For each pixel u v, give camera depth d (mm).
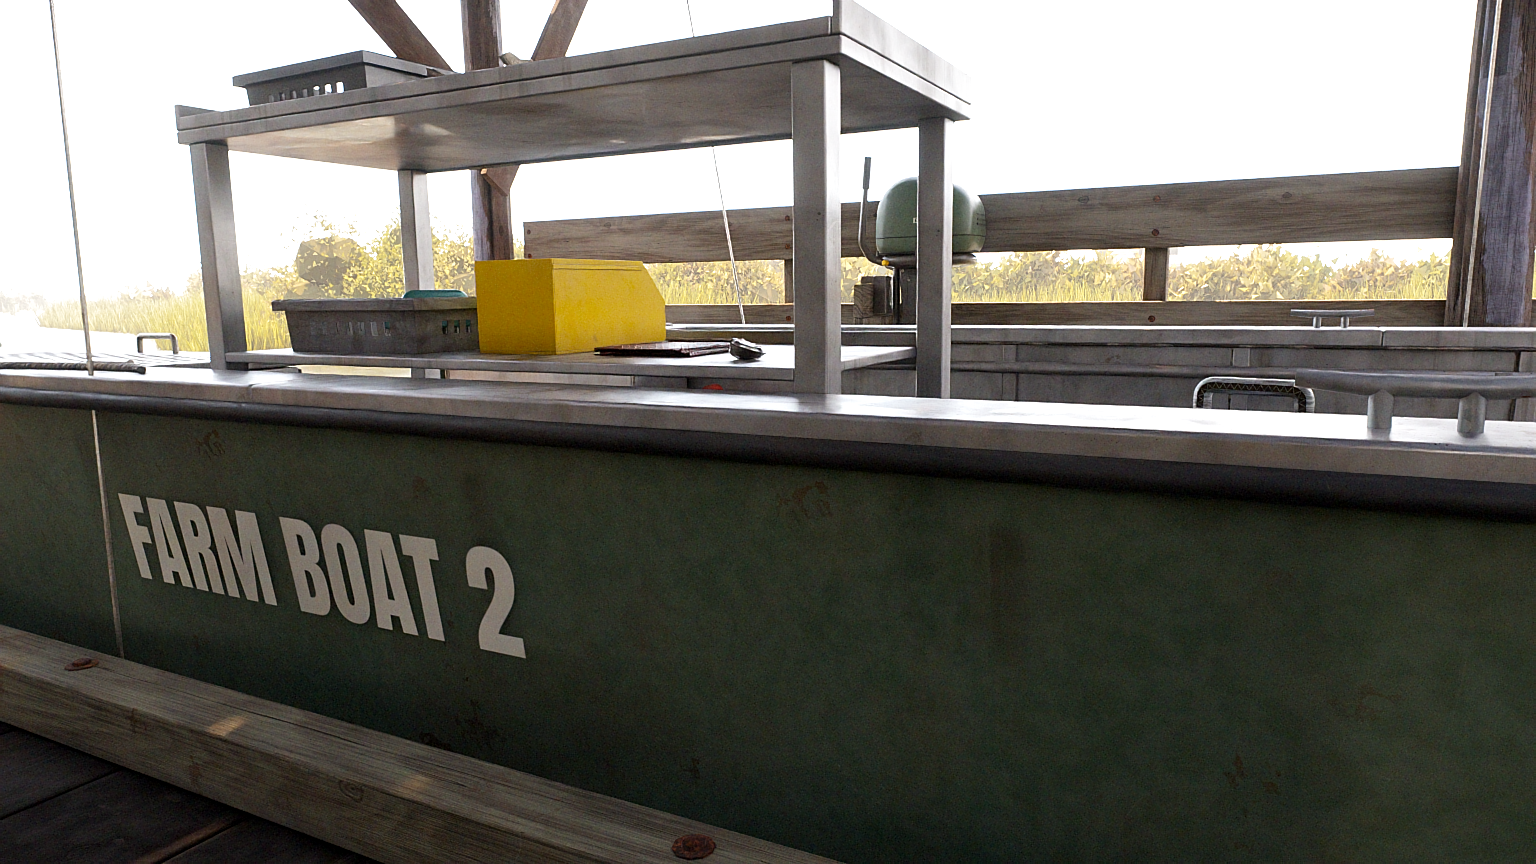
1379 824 754
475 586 1157
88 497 1526
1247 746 784
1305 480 679
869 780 972
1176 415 815
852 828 999
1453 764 717
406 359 1325
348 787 968
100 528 1536
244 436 1291
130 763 1157
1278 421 771
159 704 1141
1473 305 3294
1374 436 690
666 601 1029
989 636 864
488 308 1376
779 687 991
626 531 1027
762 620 977
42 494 1592
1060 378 2545
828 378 1038
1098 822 866
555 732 1171
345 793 972
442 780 952
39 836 1029
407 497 1174
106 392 1389
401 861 946
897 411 869
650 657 1063
